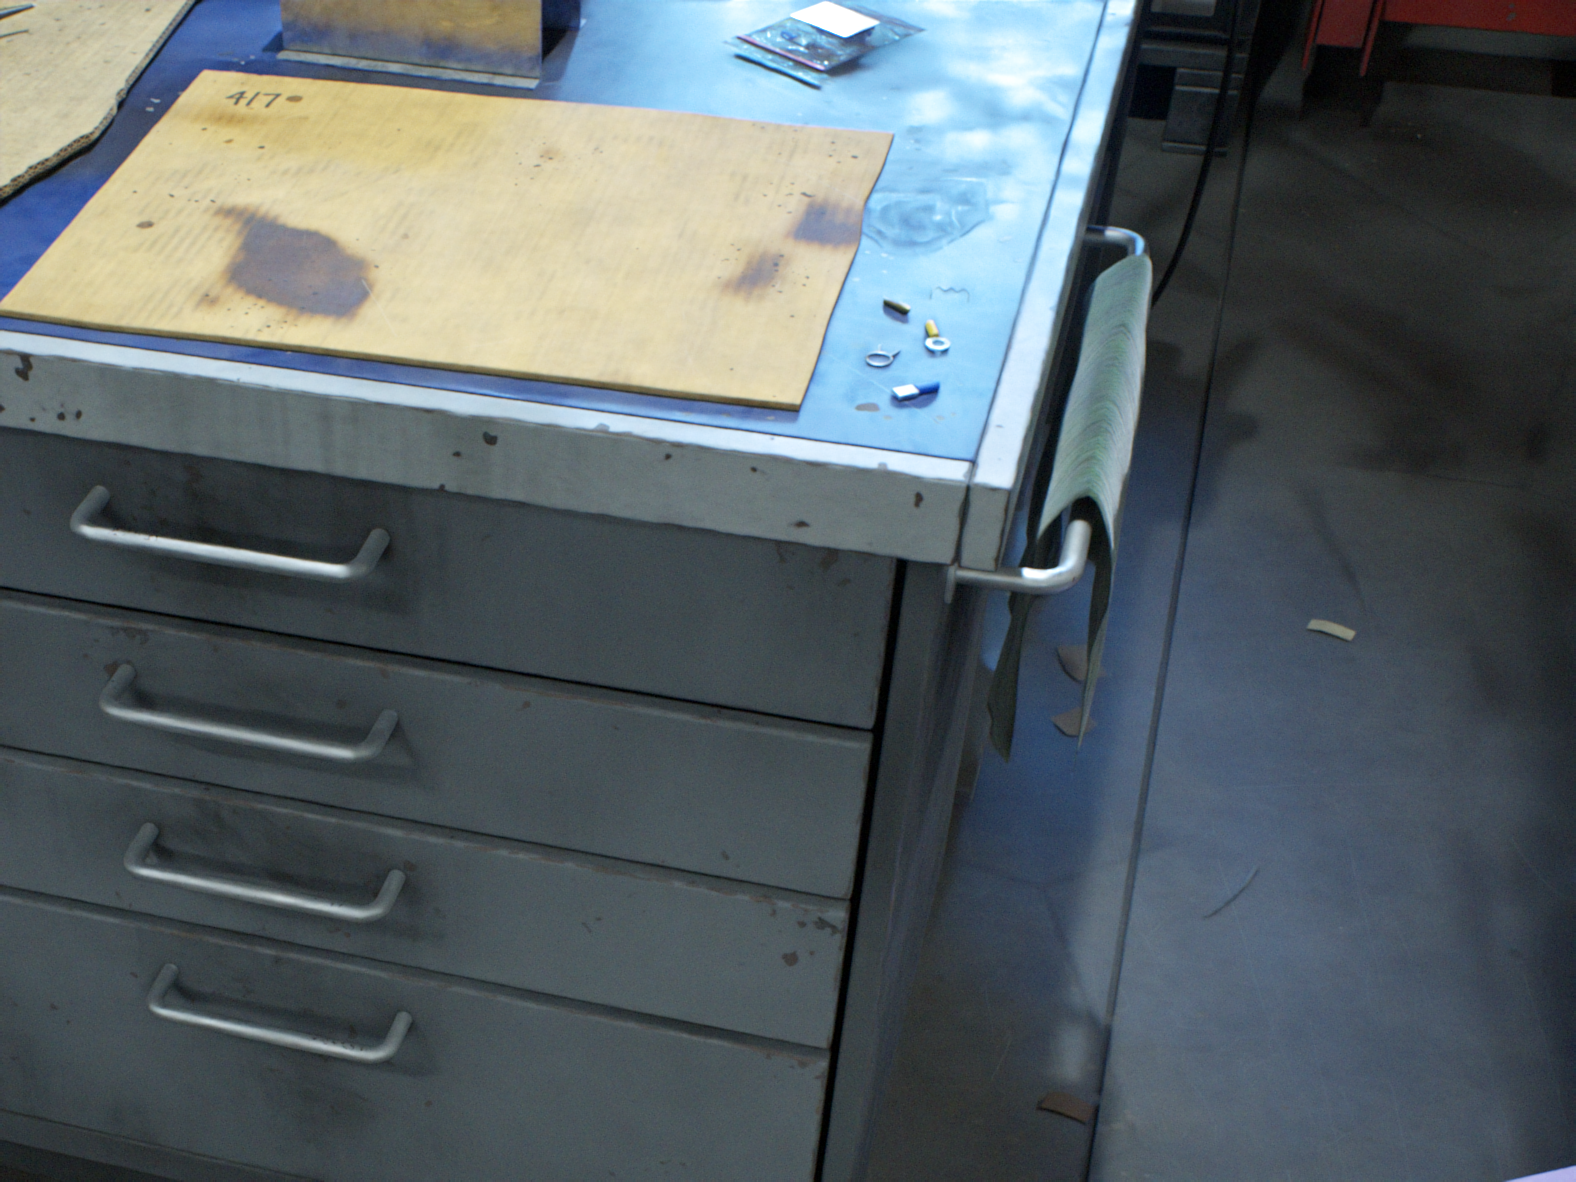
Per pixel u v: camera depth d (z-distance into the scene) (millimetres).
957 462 1016
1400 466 2328
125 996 1438
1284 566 2206
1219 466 2337
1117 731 2029
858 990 1249
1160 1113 1699
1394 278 2613
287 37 1359
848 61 1334
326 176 1234
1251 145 2872
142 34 1362
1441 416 2395
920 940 1649
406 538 1132
